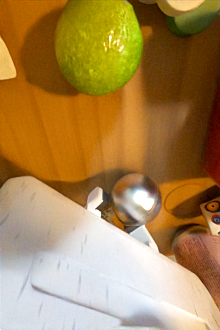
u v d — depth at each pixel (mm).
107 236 108
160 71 125
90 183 181
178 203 203
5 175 171
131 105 138
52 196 98
